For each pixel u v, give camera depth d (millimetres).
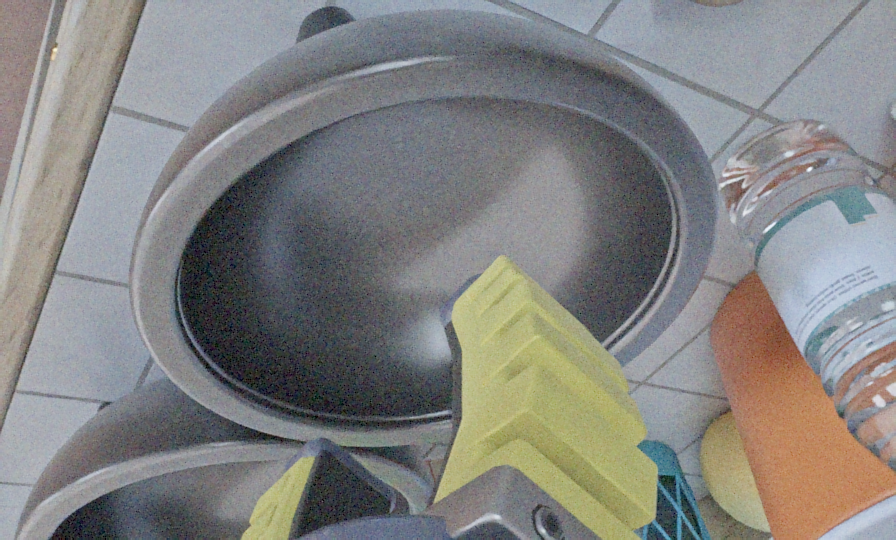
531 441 103
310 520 151
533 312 124
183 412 368
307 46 245
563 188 357
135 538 485
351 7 307
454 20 242
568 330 131
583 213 359
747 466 565
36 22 1241
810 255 349
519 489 90
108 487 362
